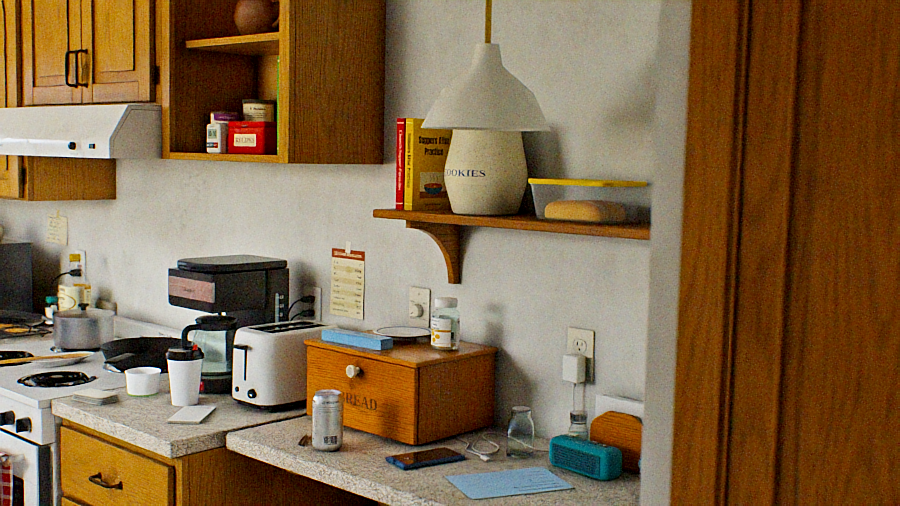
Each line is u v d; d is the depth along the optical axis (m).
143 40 2.778
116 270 3.570
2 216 4.132
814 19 1.169
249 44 2.637
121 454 2.411
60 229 3.816
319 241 2.845
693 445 1.272
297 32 2.420
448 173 2.259
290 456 2.182
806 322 1.195
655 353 1.318
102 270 3.633
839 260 1.158
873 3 1.117
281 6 2.415
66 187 3.408
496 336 2.437
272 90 2.936
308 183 2.862
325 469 2.107
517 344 2.396
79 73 3.014
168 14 2.728
